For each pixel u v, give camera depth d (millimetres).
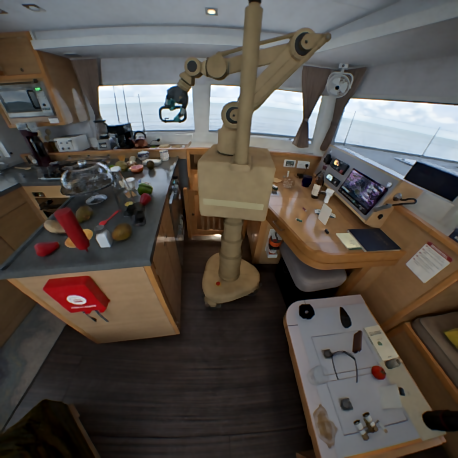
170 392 936
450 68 741
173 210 1307
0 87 1156
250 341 1223
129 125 1694
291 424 837
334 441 565
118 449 713
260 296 1544
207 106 1782
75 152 1580
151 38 1061
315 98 1557
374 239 1025
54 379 903
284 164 1848
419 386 862
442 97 795
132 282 711
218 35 1099
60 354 1016
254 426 830
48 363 963
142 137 1904
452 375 729
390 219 1057
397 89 1012
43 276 581
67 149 1649
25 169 1382
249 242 1962
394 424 596
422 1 556
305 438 788
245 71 471
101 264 596
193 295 1514
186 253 1914
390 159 2439
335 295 1312
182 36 1064
